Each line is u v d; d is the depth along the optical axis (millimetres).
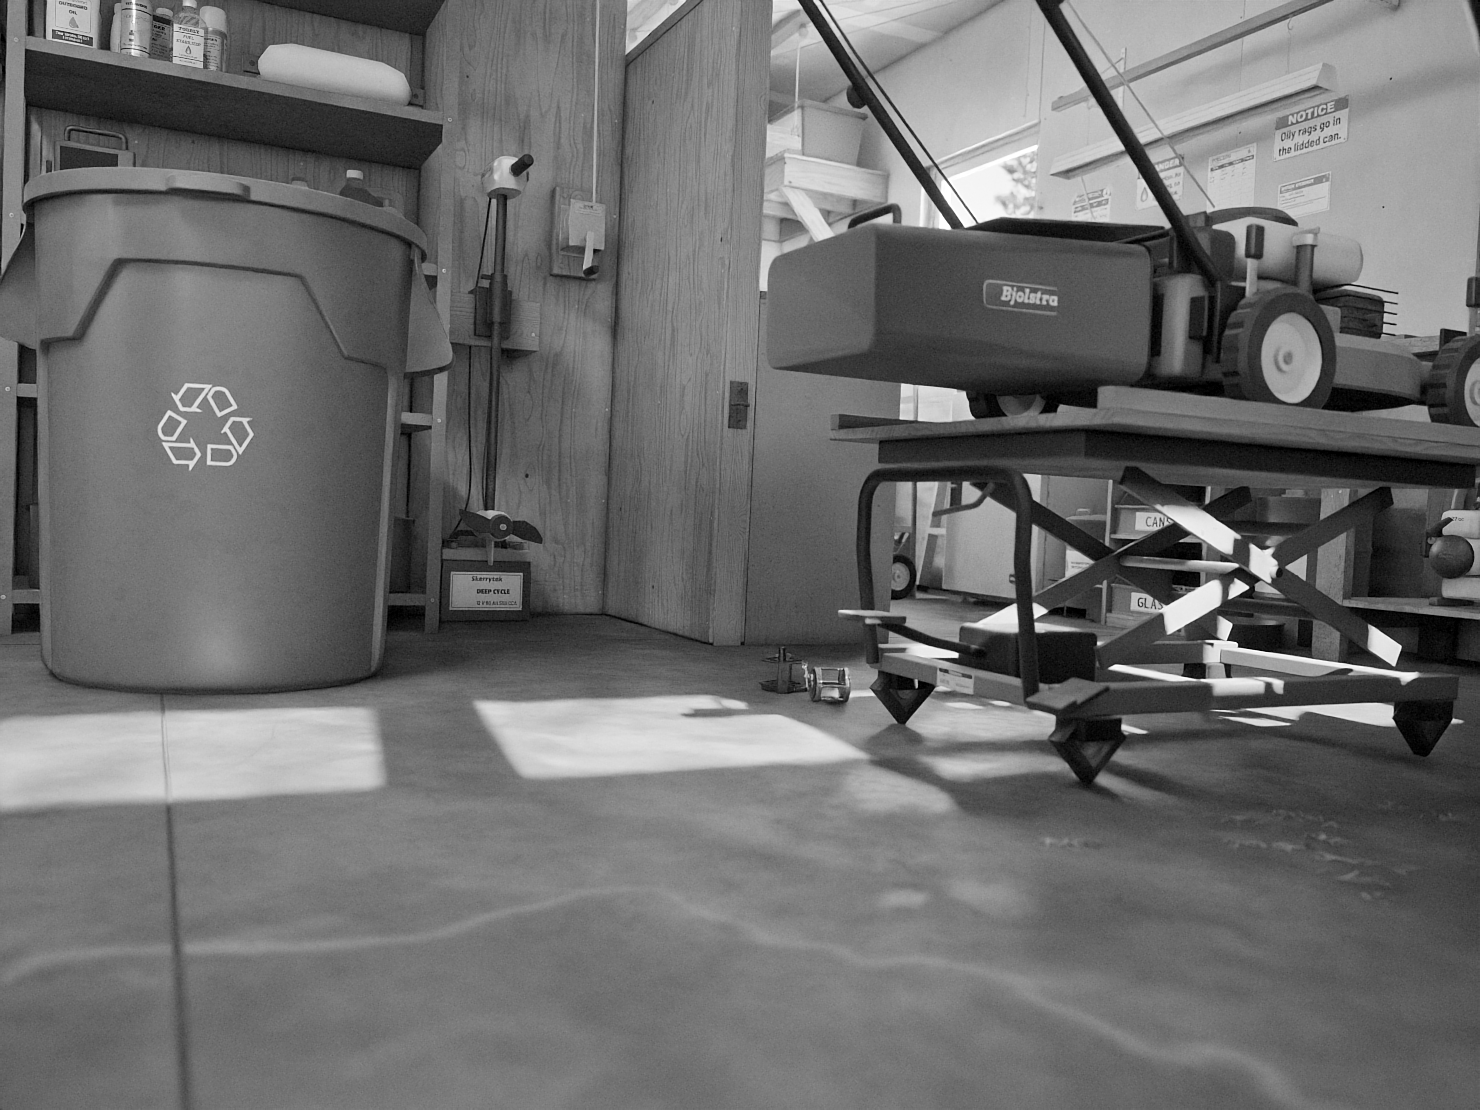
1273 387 1673
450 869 1137
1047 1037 825
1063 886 1171
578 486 3727
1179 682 1715
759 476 3115
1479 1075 796
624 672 2519
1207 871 1245
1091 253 1678
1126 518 4211
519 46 3571
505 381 3607
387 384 2233
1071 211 5182
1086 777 1632
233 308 1979
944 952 978
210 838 1200
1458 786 1735
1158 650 2280
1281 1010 890
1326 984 946
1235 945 1026
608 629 3361
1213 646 2344
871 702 2267
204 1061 735
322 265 2041
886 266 1542
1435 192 3708
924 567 5655
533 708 2034
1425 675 1946
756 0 3032
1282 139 4216
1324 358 1691
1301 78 3756
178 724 1761
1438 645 3572
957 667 1852
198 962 887
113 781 1410
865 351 1566
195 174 1918
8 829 1199
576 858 1190
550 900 1062
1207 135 4520
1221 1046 823
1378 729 2220
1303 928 1078
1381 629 3803
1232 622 3796
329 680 2145
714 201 3109
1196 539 3910
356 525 2170
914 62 6288
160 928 952
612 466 3745
